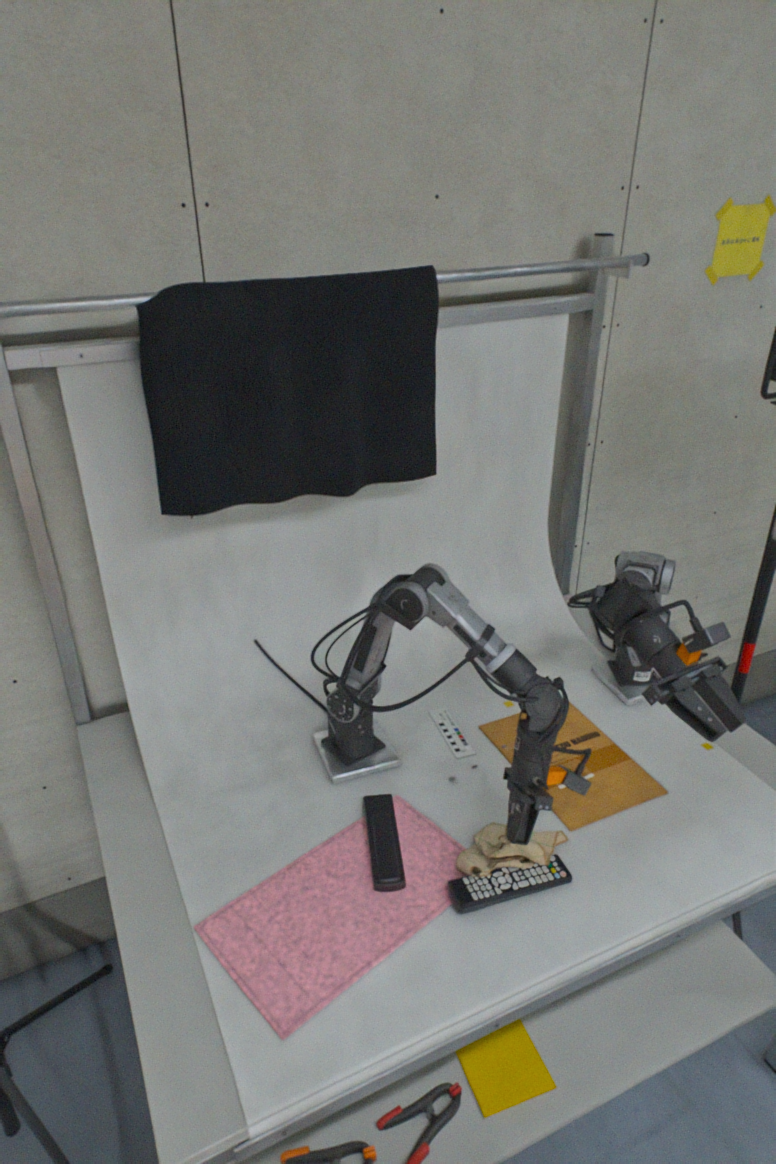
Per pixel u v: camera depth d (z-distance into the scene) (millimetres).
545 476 1822
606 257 1572
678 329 1895
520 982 1105
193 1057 1022
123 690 1675
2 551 1443
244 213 1369
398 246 1511
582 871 1268
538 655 1779
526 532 1865
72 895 1855
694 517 2216
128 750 1524
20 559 1463
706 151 1714
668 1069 1698
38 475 1412
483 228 1570
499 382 1655
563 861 1285
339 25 1311
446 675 1221
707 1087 1668
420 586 1225
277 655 1638
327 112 1358
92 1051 1734
